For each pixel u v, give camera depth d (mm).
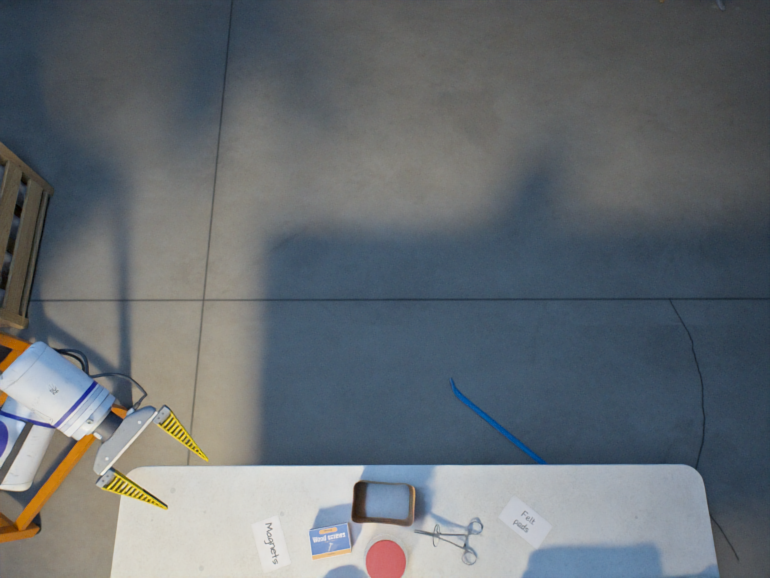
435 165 2276
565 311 2092
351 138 2314
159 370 2022
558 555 1165
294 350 2045
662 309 2095
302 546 1169
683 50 2450
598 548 1169
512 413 1978
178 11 2509
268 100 2369
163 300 2101
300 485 1205
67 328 2068
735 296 2110
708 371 2025
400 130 2326
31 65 2420
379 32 2476
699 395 1999
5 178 1947
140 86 2389
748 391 2003
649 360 2036
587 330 2070
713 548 1169
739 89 2390
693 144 2308
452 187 2246
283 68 2418
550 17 2503
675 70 2418
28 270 2089
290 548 1168
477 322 2078
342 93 2380
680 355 2042
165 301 2100
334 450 1939
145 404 1985
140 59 2430
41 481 1907
